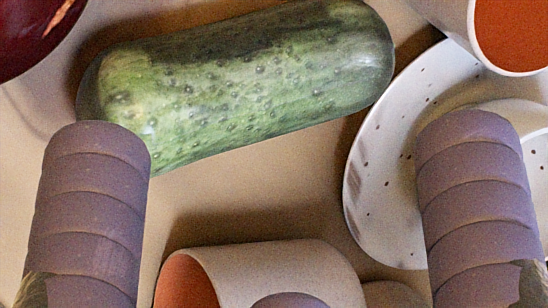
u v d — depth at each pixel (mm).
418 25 557
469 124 141
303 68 476
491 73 581
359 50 485
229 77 464
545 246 588
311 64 477
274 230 584
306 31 481
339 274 541
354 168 562
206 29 477
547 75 597
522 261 128
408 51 563
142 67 454
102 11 473
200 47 467
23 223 510
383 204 591
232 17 490
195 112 457
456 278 129
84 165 139
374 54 488
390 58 496
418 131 584
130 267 134
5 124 479
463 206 134
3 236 508
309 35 481
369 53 487
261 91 469
